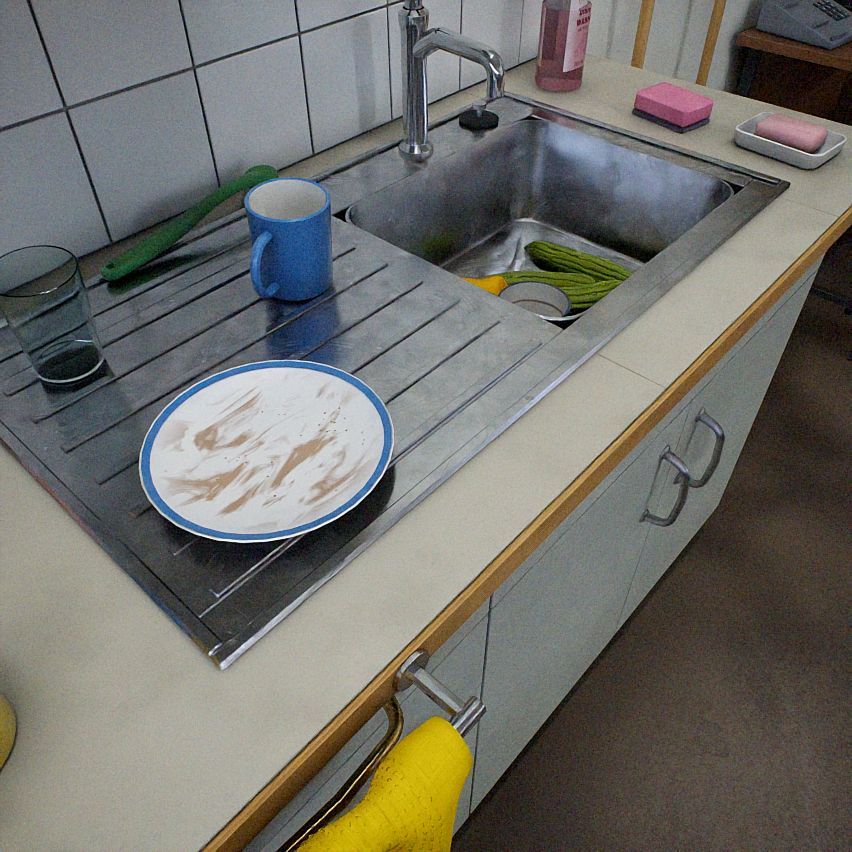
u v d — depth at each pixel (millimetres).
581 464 603
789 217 885
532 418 642
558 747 1332
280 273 730
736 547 1642
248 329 727
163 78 798
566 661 1106
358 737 603
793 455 1839
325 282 761
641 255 1083
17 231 757
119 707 460
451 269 1083
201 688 468
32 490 585
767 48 1792
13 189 734
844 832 1231
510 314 744
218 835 408
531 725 1139
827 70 2328
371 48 989
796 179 954
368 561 536
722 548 1640
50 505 574
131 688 468
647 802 1265
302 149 983
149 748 442
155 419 606
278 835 573
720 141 1035
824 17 1777
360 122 1037
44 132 731
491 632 744
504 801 1267
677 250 828
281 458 594
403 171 966
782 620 1513
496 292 913
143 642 491
